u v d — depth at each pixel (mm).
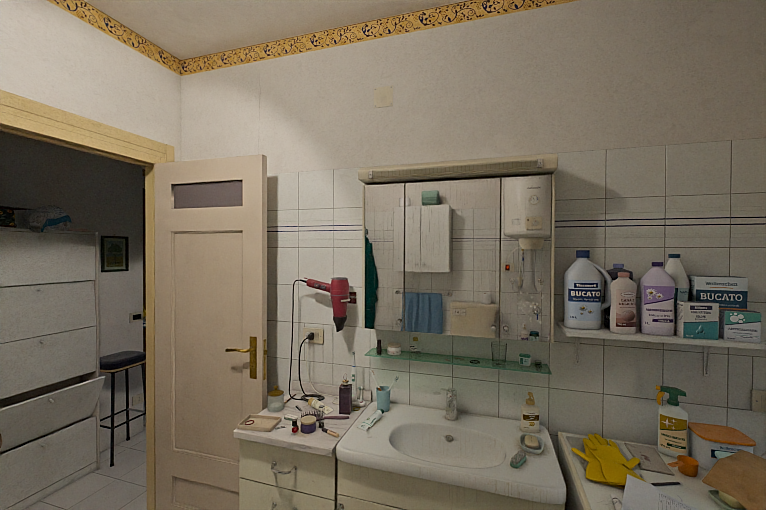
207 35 1858
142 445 2836
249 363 1751
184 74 2087
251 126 1948
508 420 1531
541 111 1500
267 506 1431
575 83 1460
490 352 1567
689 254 1342
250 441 1453
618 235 1411
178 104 2084
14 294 2087
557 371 1485
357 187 1752
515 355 1535
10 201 2212
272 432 1424
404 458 1249
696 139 1337
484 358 1574
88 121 1607
